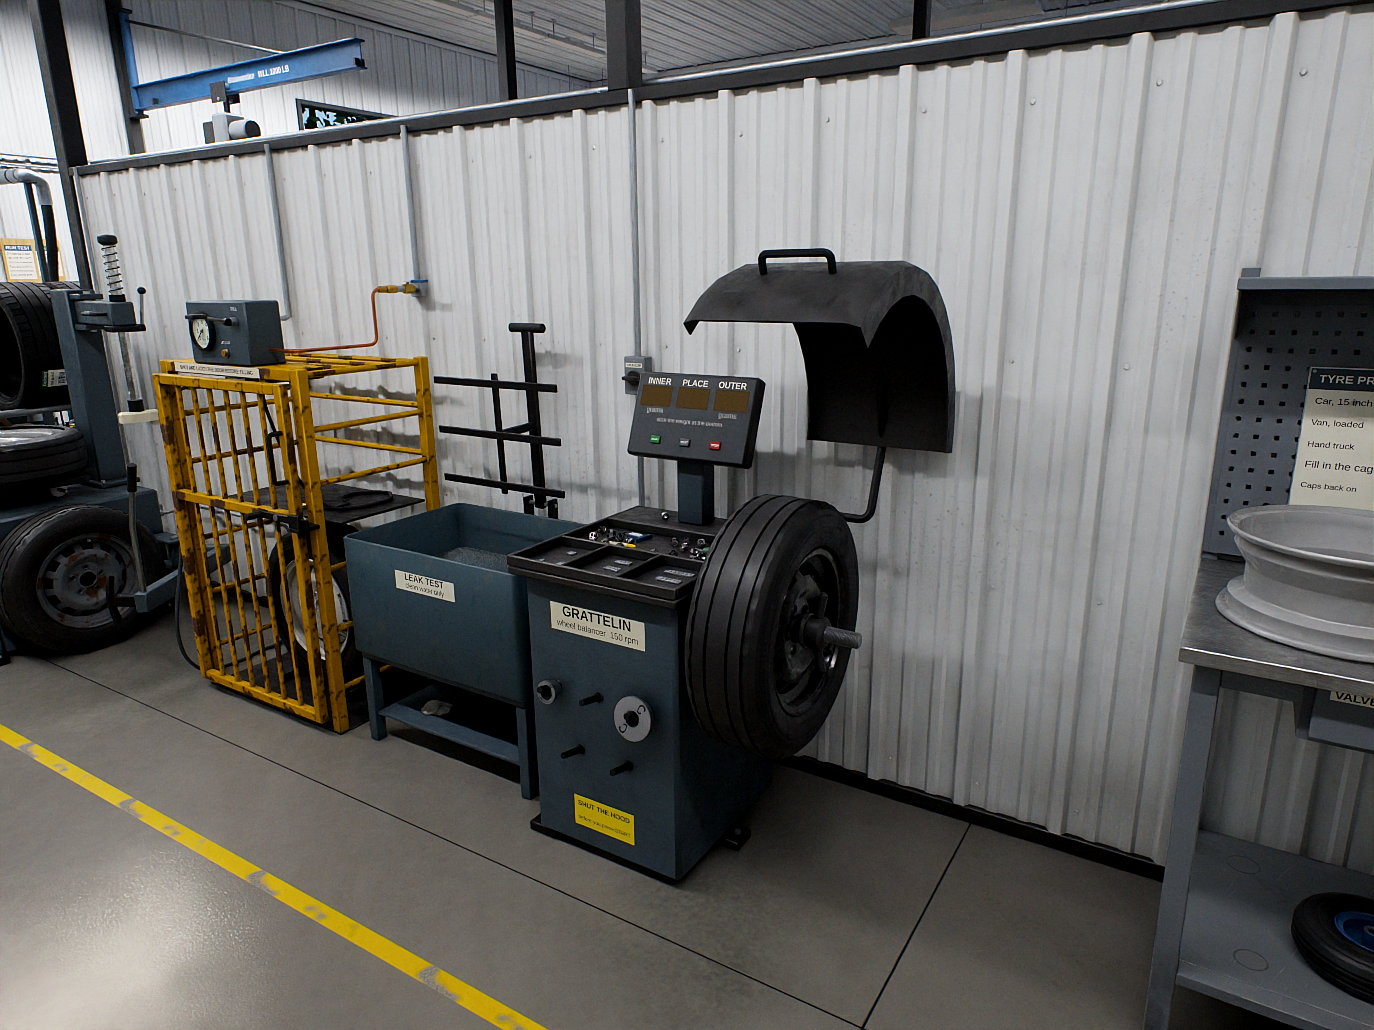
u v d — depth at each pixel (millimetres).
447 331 3311
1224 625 1700
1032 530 2334
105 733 3170
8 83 7718
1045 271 2178
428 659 2811
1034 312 2207
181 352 4291
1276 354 1923
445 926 2209
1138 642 2256
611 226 2821
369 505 3263
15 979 2063
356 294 3527
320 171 3479
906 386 2359
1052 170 2119
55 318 4145
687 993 1995
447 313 3290
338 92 10368
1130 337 2113
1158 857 2329
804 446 2609
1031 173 2148
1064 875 2370
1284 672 1528
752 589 1913
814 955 2101
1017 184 2166
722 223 2591
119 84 8406
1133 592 2235
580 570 2206
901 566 2552
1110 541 2237
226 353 2969
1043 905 2259
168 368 3202
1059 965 2065
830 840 2525
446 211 3172
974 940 2144
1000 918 2215
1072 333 2172
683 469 2566
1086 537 2246
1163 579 2186
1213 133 1937
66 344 4144
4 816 2688
